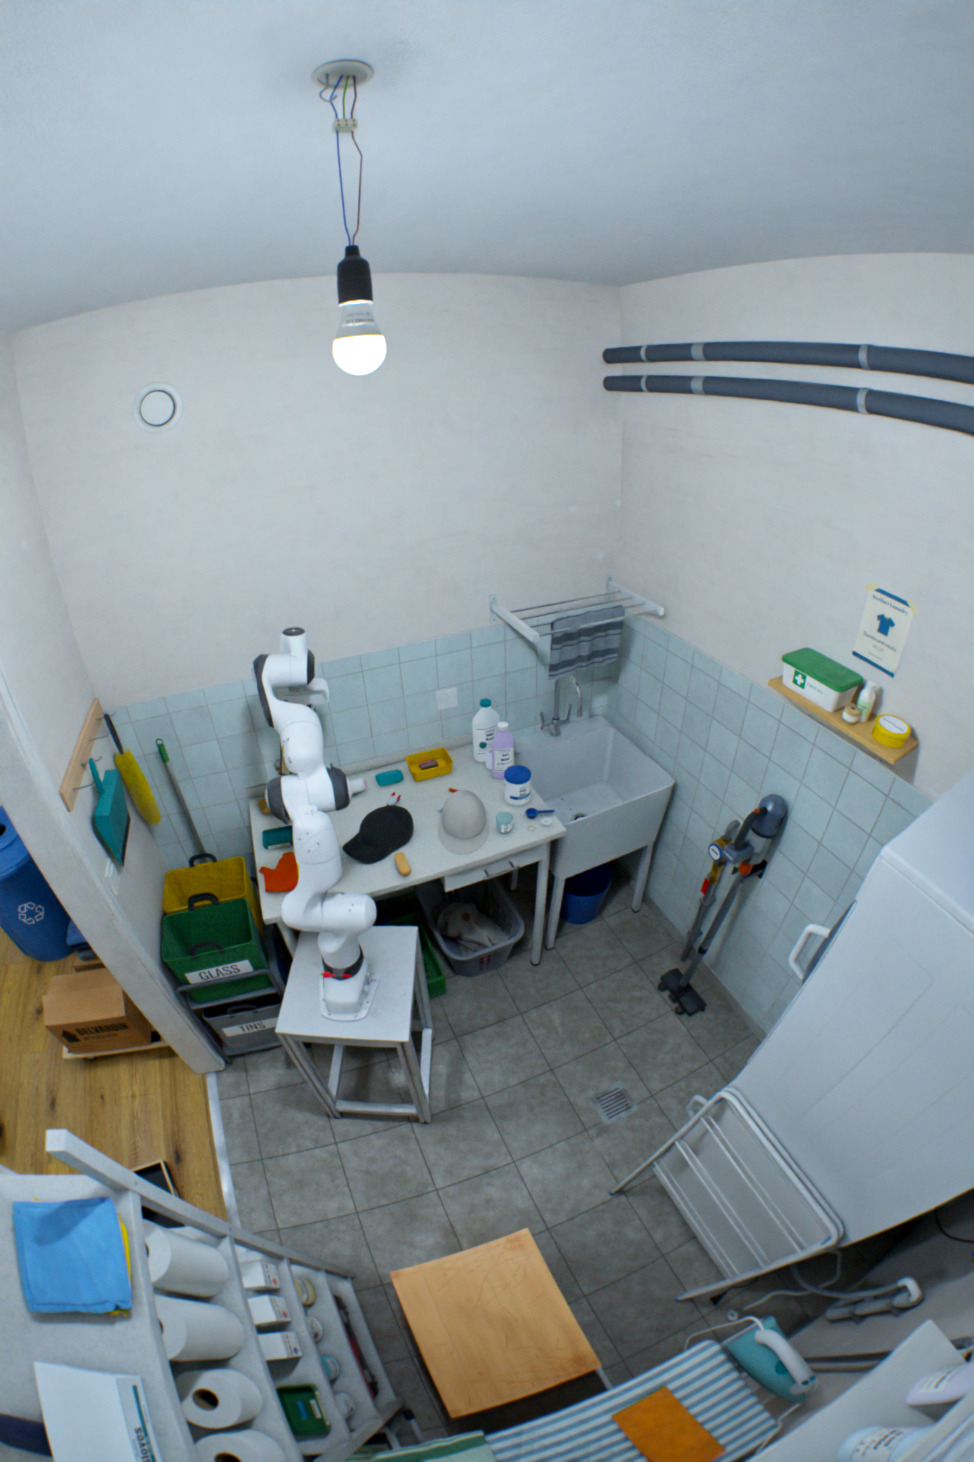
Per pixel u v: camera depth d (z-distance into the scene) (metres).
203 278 1.266
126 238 0.815
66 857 1.280
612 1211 1.329
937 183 0.438
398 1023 1.400
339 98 0.476
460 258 1.417
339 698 2.145
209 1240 0.589
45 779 1.215
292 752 1.326
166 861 2.171
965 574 0.944
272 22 0.291
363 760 2.296
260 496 1.734
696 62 0.355
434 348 1.713
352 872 1.809
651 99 0.465
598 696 2.617
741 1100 0.965
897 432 1.023
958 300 0.731
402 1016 1.421
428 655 2.203
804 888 1.599
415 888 2.522
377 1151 1.615
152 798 1.895
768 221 0.864
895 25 0.159
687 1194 1.216
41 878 2.185
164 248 0.941
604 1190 1.408
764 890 1.794
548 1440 0.338
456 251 1.335
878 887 0.653
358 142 0.617
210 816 2.158
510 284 1.689
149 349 1.407
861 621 1.273
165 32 0.261
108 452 1.493
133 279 1.104
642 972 2.259
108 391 1.414
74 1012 1.709
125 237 0.808
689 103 0.457
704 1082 1.729
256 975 1.773
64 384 1.348
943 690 1.055
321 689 1.743
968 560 0.929
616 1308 0.987
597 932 2.496
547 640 2.374
